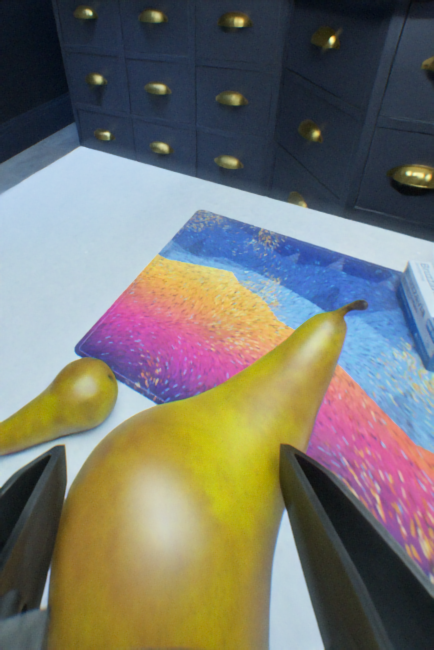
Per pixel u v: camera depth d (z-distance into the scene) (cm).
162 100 151.9
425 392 38.9
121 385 40.8
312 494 10.5
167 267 54.5
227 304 48.6
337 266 52.8
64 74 261.5
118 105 164.5
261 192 150.4
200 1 125.5
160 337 45.2
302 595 29.6
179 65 140.7
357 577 8.9
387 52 80.7
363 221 102.4
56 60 252.7
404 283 46.5
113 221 64.1
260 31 120.8
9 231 63.4
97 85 164.9
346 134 97.6
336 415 37.1
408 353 42.0
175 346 44.1
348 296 48.5
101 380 35.5
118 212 66.0
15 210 68.3
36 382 41.6
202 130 149.1
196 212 64.6
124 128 169.3
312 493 10.6
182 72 141.5
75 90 172.7
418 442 35.7
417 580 10.1
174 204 67.0
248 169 147.9
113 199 69.4
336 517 11.4
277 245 56.9
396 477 33.8
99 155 83.5
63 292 51.9
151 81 150.0
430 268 44.7
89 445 36.2
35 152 241.3
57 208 68.0
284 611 29.2
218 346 43.8
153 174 75.8
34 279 54.2
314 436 35.7
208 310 48.0
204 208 65.6
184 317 47.3
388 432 36.1
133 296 50.5
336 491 11.2
